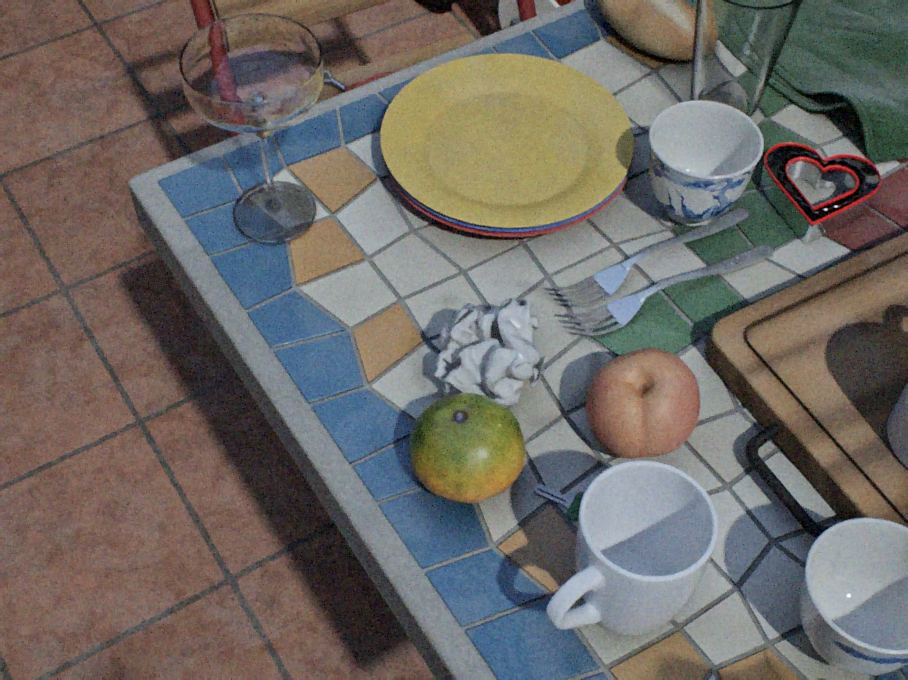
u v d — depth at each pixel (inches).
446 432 32.36
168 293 76.54
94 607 63.56
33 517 66.77
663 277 38.93
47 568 64.90
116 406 71.29
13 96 87.66
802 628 31.73
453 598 32.11
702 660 31.11
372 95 44.15
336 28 92.57
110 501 67.42
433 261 39.28
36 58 90.23
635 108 43.80
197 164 42.02
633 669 30.95
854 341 35.99
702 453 34.90
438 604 32.08
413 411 35.73
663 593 28.47
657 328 37.67
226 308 38.14
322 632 62.79
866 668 29.08
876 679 30.84
